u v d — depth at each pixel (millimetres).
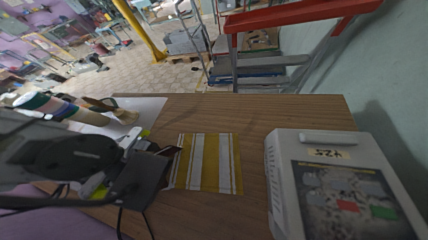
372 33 328
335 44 471
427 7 228
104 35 4941
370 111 305
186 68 1983
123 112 396
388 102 269
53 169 92
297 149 166
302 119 296
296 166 154
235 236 205
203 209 237
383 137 269
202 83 1658
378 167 137
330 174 142
